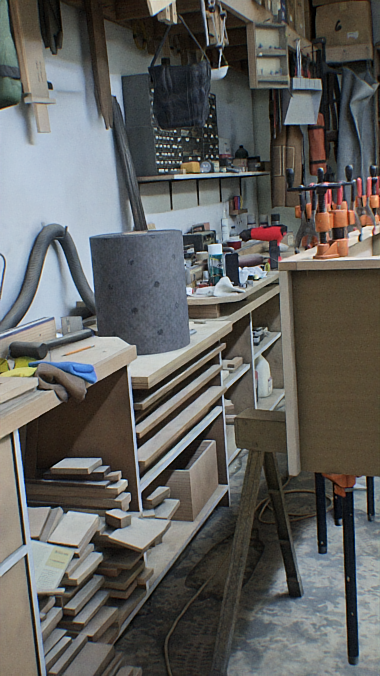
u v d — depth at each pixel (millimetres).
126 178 3918
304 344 1703
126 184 3926
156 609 2597
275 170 5358
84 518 2307
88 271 3664
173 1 2863
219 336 3058
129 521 2319
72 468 2385
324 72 5652
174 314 2708
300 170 5357
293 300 1693
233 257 3548
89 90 3683
